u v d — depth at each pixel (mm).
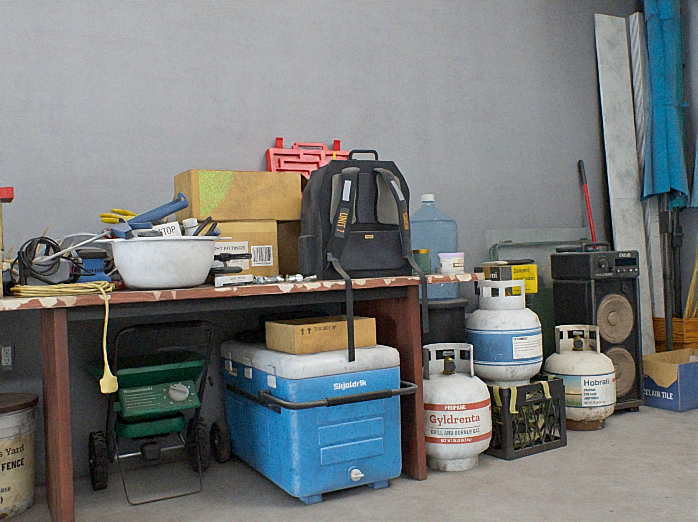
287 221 2736
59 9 2736
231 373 2790
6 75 2645
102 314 2049
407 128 3478
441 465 2633
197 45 2988
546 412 2941
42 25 2707
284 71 3174
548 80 3920
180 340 2933
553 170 3927
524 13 3845
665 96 3989
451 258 2594
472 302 3648
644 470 2544
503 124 3764
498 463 2693
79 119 2762
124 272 2124
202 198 2496
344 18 3322
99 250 2435
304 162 3161
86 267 2431
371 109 3383
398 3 3465
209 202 2510
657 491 2321
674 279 4208
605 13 4137
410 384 2462
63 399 1968
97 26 2800
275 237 2620
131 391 2462
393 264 2559
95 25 2797
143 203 2872
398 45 3461
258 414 2532
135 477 2706
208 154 3002
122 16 2846
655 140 3963
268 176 2633
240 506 2332
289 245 2900
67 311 2005
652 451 2776
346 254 2483
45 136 2704
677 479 2433
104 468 2500
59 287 1960
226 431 2810
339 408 2334
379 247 2544
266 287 2224
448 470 2623
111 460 2599
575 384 3079
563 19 3980
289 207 2676
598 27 4073
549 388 2854
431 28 3555
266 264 2604
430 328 3124
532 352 2828
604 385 3080
